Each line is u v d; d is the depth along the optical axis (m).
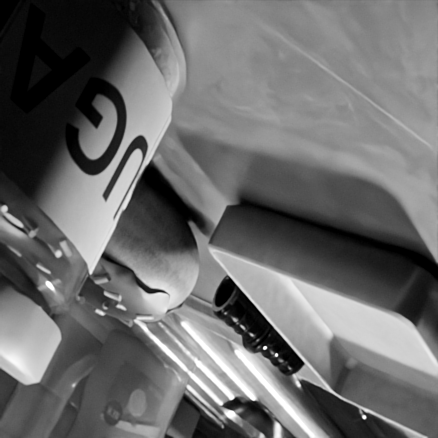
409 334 0.271
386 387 0.324
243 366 0.526
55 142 0.178
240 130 0.228
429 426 0.307
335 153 0.206
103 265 0.292
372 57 0.163
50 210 0.180
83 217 0.189
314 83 0.185
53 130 0.178
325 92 0.185
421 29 0.147
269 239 0.256
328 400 0.462
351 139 0.196
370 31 0.157
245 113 0.218
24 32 0.174
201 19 0.191
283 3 0.166
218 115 0.229
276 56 0.185
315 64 0.178
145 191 0.297
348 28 0.160
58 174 0.180
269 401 0.575
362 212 0.225
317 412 0.491
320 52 0.173
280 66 0.187
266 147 0.227
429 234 0.212
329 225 0.246
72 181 0.183
